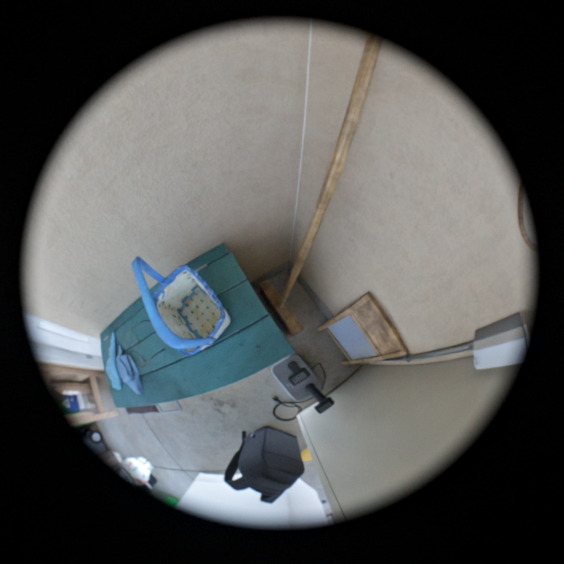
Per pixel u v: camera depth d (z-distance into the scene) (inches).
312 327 30.88
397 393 8.03
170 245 13.33
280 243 27.23
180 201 10.45
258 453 7.51
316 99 5.19
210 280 15.83
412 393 5.83
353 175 10.00
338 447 4.94
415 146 2.95
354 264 16.81
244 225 18.75
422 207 5.70
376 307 14.91
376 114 3.20
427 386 4.65
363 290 17.23
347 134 4.99
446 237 4.57
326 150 10.25
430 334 7.75
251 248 23.53
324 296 28.20
